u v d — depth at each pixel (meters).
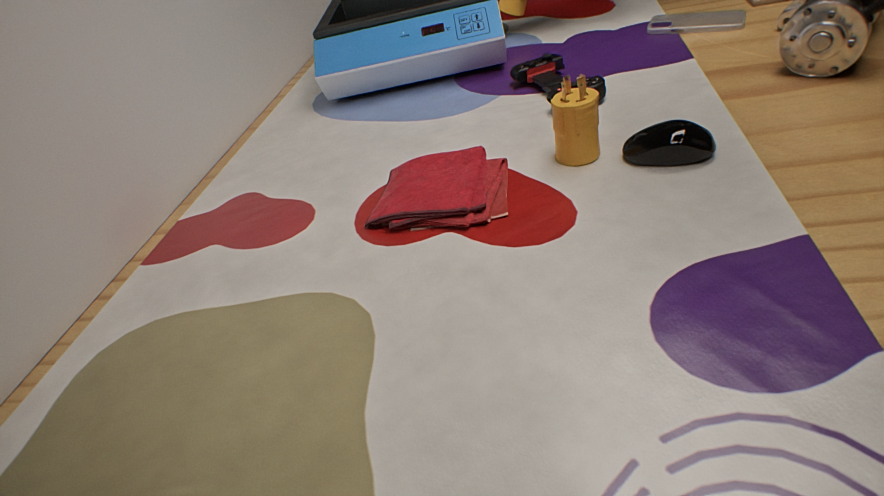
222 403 0.469
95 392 0.515
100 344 0.572
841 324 0.400
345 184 0.736
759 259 0.468
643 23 0.979
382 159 0.772
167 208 0.773
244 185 0.801
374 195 0.696
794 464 0.330
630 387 0.396
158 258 0.687
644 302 0.458
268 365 0.494
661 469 0.345
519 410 0.401
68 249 0.615
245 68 0.996
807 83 0.689
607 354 0.424
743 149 0.603
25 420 0.505
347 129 0.884
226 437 0.439
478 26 0.893
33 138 0.584
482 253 0.556
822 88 0.672
